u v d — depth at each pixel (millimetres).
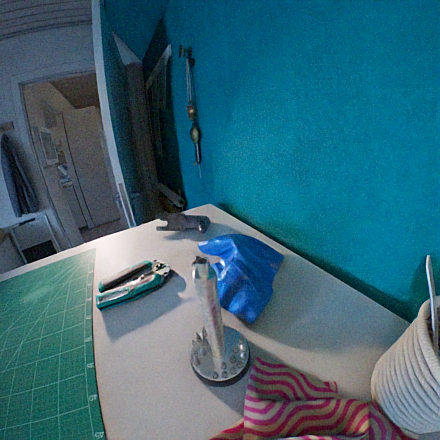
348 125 252
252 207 574
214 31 423
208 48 479
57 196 1528
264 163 467
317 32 215
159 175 1651
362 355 173
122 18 791
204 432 125
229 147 579
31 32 611
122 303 291
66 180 2760
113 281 323
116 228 2835
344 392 140
